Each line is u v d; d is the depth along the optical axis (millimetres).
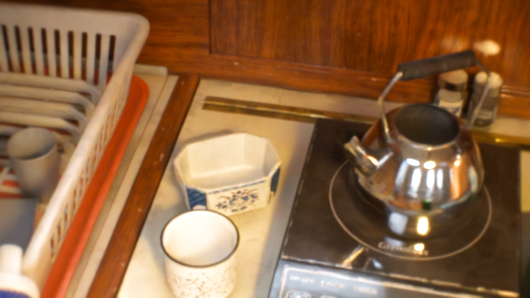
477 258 1000
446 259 998
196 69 1337
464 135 1003
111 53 1345
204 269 966
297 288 971
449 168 979
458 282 972
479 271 985
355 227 1035
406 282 977
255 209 1133
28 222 1055
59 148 1204
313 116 1278
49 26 1264
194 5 1258
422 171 977
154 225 1111
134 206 1126
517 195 1080
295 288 971
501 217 1050
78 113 1212
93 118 1065
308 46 1278
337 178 1097
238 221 1120
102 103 1087
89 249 1078
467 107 1292
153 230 1105
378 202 1009
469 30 1220
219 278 987
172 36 1302
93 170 1167
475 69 1262
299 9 1237
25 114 1193
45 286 1026
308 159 1123
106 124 1167
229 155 1172
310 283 976
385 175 996
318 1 1223
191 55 1320
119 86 1119
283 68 1306
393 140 994
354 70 1288
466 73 1270
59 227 1100
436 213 992
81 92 1311
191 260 1061
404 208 993
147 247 1083
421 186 981
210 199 1085
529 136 1259
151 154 1202
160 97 1310
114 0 1255
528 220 1129
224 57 1313
